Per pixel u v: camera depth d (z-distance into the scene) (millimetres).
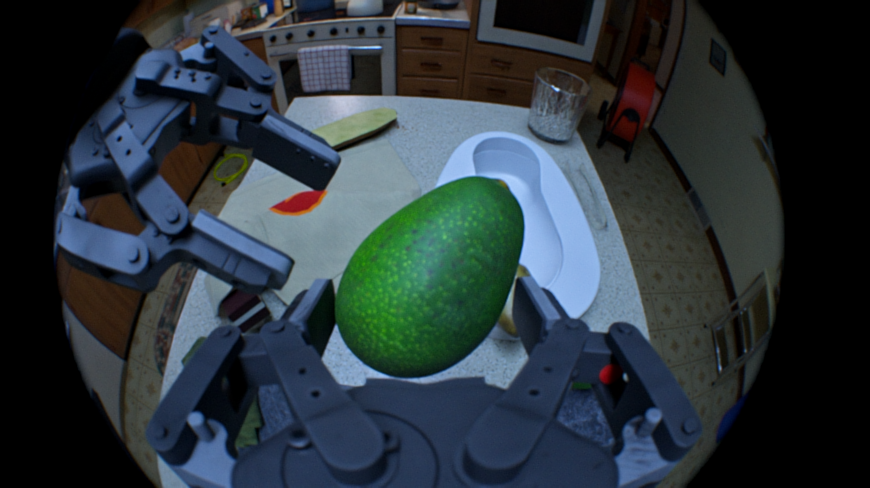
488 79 1683
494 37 1447
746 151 1195
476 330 116
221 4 1663
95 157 64
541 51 1503
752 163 1137
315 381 67
